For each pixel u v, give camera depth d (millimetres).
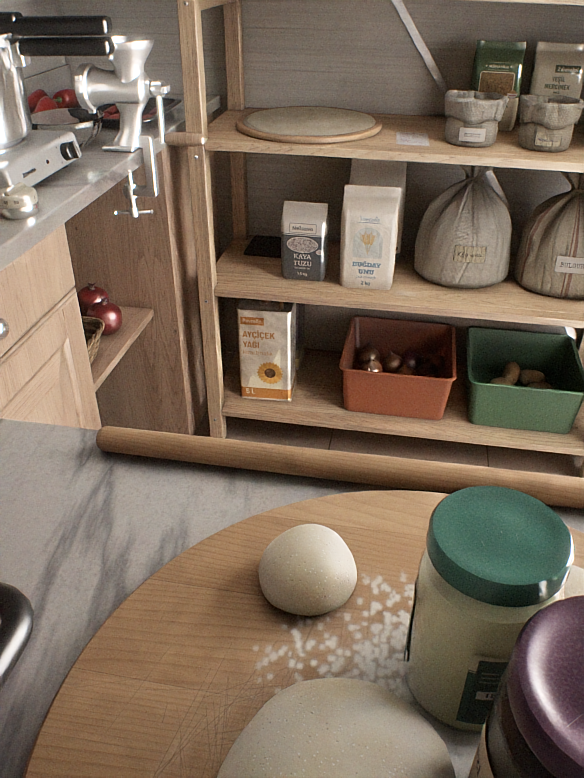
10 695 386
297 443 2036
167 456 551
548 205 1688
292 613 411
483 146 1531
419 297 1728
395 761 286
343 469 529
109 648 395
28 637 334
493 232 1688
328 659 390
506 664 314
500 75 1608
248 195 2024
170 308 1790
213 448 544
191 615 415
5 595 346
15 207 1026
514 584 290
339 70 1794
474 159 1474
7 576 459
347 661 389
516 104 1641
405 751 291
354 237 1691
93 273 1773
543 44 1593
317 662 389
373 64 1771
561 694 237
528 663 247
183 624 410
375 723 300
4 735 366
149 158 1387
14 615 335
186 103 1516
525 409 1851
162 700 368
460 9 1667
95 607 439
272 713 309
